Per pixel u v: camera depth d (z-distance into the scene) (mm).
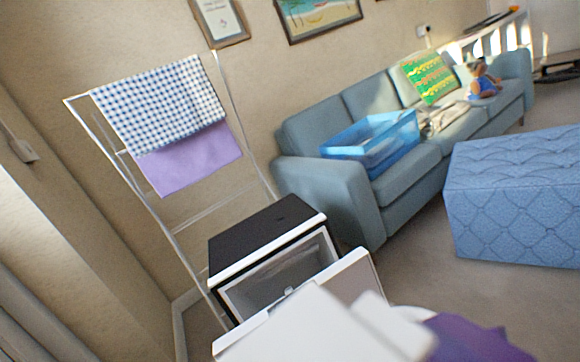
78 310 947
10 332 792
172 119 1065
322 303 86
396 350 66
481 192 967
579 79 2355
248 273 804
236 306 840
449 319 117
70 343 913
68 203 1089
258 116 1779
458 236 1112
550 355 755
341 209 1213
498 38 2510
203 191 1652
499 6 3991
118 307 1010
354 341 70
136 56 1394
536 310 872
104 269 1047
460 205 1036
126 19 1355
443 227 1387
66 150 1294
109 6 1315
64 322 931
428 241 1341
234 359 80
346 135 1600
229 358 81
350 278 645
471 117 1521
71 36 1256
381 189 1209
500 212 964
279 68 1815
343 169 1119
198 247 1675
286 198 1160
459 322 116
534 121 2005
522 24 2824
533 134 1121
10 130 991
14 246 843
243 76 1696
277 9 1737
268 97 1799
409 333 67
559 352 751
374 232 1205
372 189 1235
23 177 887
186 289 1667
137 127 1005
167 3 1437
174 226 1588
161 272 1580
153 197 1512
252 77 1726
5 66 1157
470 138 1583
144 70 1419
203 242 1688
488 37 2568
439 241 1311
